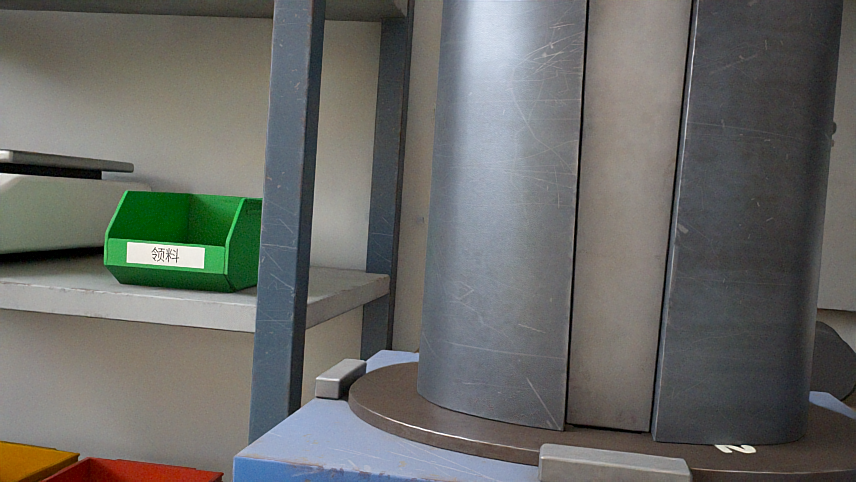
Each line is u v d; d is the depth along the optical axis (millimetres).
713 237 323
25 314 1053
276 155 608
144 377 1029
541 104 333
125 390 1034
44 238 791
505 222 339
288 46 604
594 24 338
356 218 980
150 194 730
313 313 661
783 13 323
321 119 984
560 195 331
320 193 987
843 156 855
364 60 973
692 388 325
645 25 335
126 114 1023
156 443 1029
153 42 1015
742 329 326
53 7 995
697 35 320
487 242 344
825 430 364
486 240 344
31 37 1041
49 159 822
